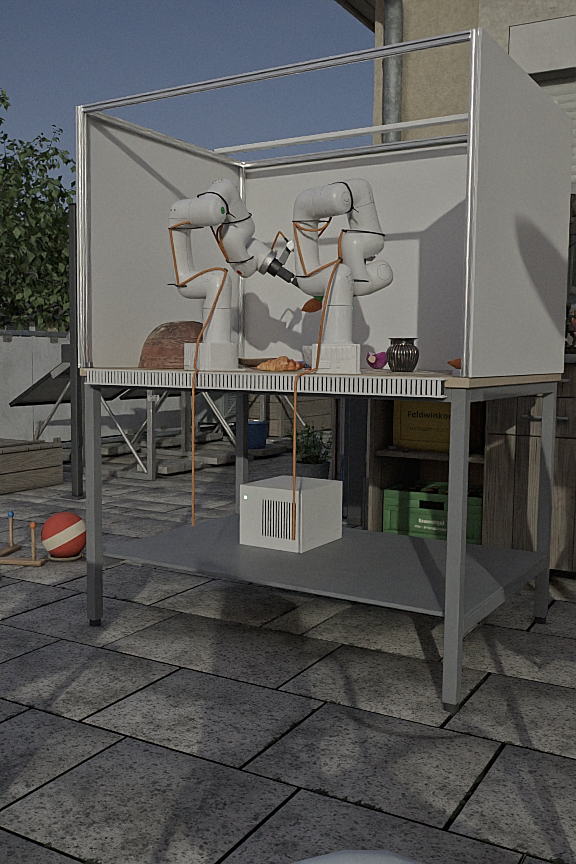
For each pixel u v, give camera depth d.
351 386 2.054
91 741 1.850
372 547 2.737
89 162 2.549
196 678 2.219
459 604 1.995
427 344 2.885
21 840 1.469
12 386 6.699
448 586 2.003
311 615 2.766
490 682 2.213
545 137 2.333
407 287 2.908
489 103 1.927
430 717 1.994
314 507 2.700
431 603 2.124
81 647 2.439
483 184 1.923
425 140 2.817
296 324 3.148
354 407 3.987
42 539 3.441
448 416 3.262
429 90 3.650
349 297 2.181
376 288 2.271
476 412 3.343
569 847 1.469
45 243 15.127
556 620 2.744
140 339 2.790
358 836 1.495
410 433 3.347
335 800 1.615
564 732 1.920
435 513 3.272
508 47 3.473
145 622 2.675
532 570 2.536
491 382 2.071
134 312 2.758
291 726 1.935
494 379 2.090
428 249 2.858
